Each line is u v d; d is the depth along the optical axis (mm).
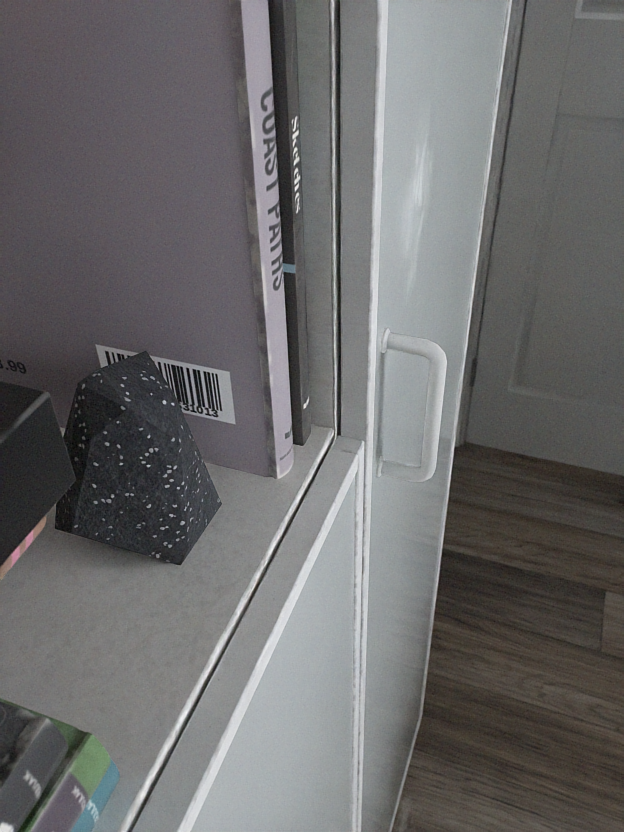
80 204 359
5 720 240
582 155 1489
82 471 342
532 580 1684
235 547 393
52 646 351
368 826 918
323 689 502
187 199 337
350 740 654
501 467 1960
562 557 1731
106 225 361
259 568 382
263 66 298
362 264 392
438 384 461
